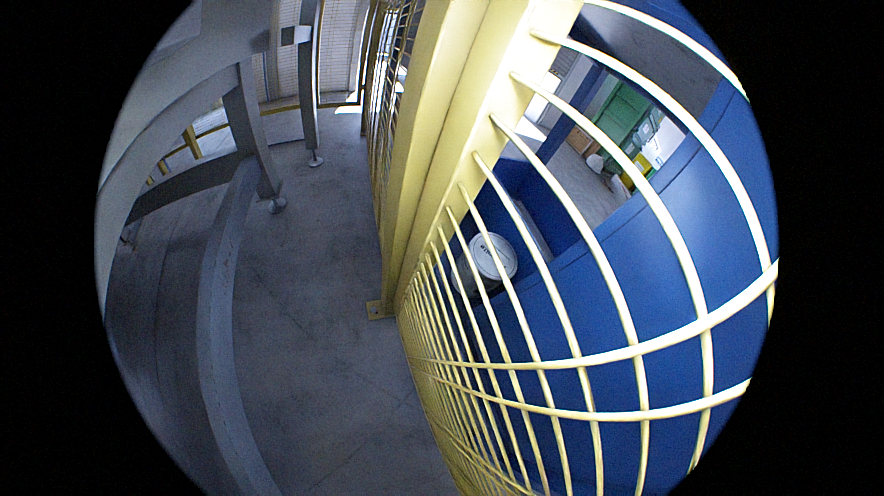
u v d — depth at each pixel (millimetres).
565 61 1451
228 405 122
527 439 220
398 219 172
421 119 95
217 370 143
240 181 335
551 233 614
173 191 250
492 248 81
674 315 68
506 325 292
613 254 131
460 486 173
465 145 80
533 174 646
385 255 283
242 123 296
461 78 71
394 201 170
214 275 218
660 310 82
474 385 350
